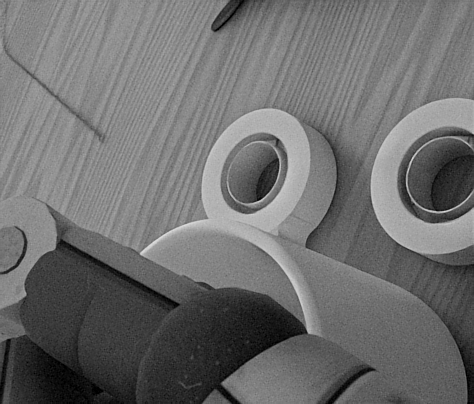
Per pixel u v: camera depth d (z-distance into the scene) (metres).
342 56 0.320
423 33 0.297
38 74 0.470
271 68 0.344
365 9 0.319
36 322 0.098
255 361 0.080
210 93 0.364
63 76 0.450
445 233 0.246
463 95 0.278
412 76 0.295
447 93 0.282
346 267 0.215
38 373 0.104
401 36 0.303
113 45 0.427
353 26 0.320
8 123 0.476
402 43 0.302
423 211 0.264
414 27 0.300
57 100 0.444
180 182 0.360
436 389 0.212
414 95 0.292
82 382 0.109
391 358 0.194
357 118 0.306
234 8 0.368
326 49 0.326
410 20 0.302
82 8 0.459
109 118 0.409
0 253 0.102
